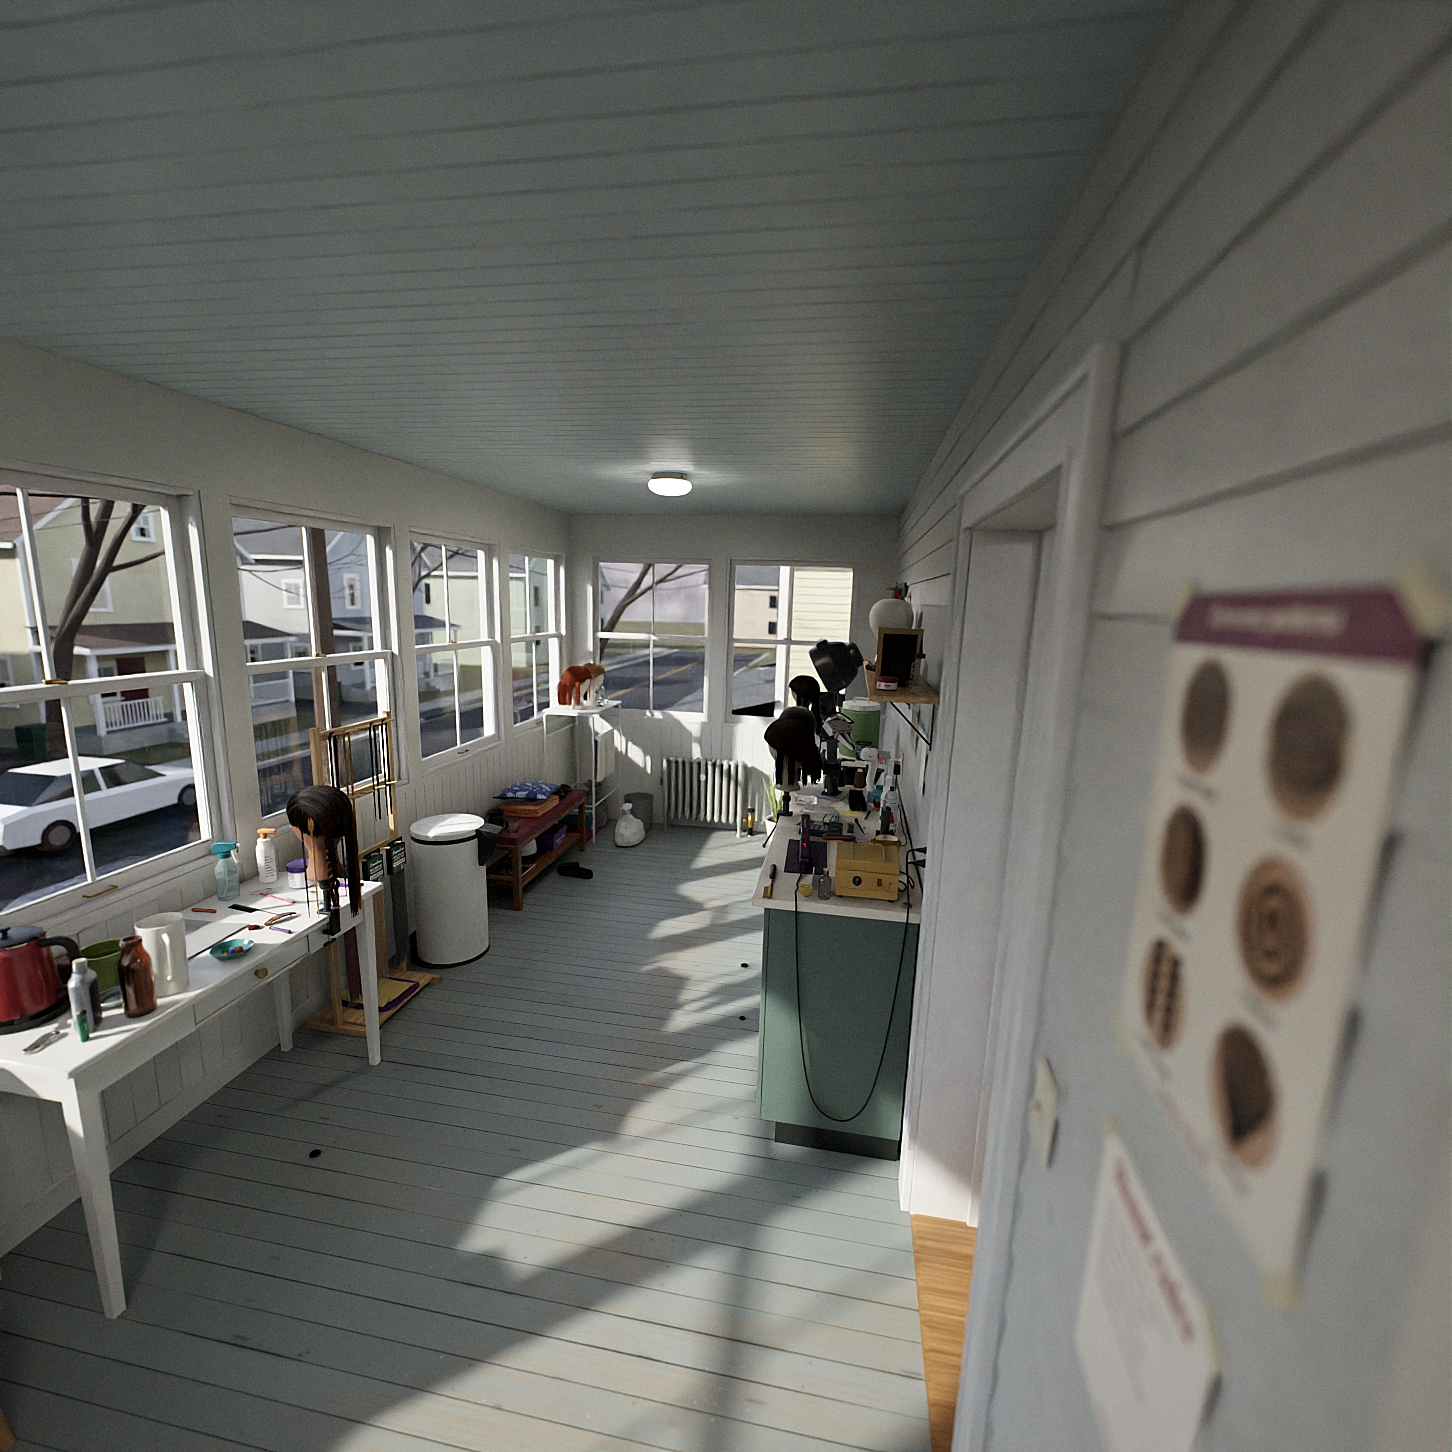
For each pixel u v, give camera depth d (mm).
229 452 2468
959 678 1825
